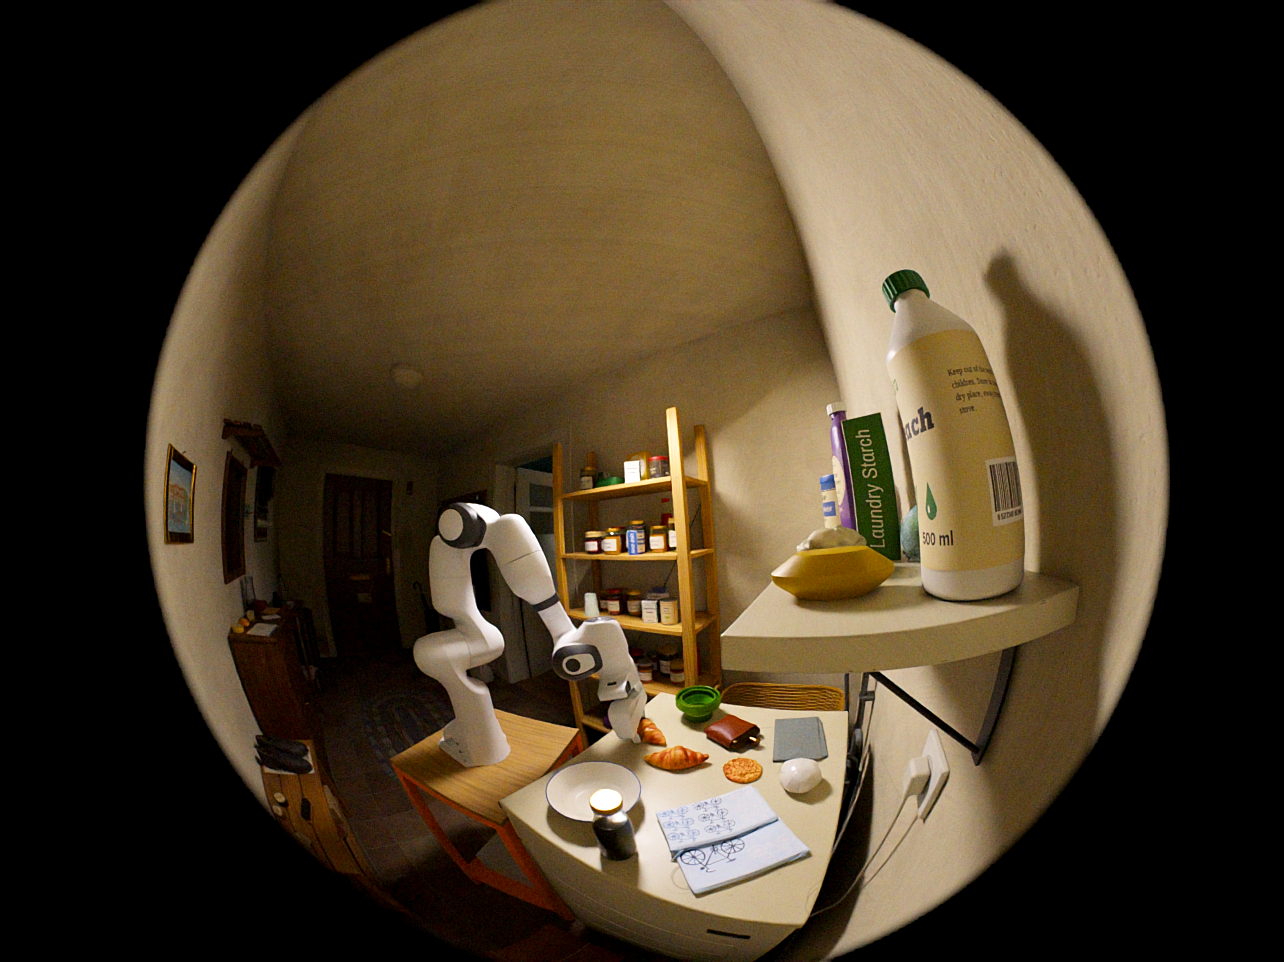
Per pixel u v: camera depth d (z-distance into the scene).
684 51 0.200
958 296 0.128
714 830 0.266
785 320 1.320
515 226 0.744
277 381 0.939
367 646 2.113
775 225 0.806
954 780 0.088
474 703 0.545
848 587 0.154
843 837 0.364
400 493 2.872
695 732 0.590
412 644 2.591
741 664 0.130
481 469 2.651
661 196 0.708
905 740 0.261
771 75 0.138
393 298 0.871
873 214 0.200
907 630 0.094
